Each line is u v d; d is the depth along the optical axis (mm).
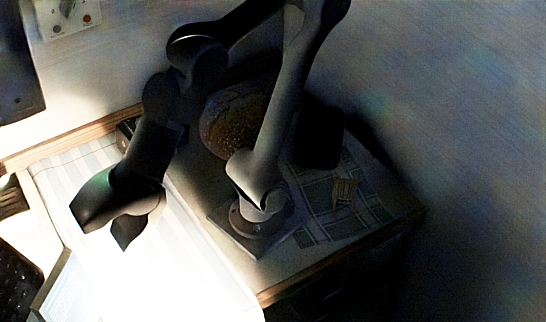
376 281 1424
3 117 793
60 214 1260
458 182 1195
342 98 1437
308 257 1204
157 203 962
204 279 1164
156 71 1408
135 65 1365
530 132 988
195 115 936
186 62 878
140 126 929
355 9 1265
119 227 1010
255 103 1372
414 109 1228
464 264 1274
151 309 1119
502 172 1079
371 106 1351
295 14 1468
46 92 1279
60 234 1230
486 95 1043
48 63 1240
